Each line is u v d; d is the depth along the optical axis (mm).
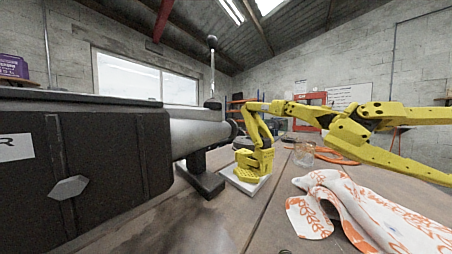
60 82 1209
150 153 148
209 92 3271
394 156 83
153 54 2004
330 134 119
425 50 1410
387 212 168
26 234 76
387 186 249
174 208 196
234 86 4135
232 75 4170
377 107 94
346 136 105
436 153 1402
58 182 84
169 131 176
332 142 115
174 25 1784
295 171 339
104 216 112
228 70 3895
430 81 1402
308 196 208
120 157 122
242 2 1526
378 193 227
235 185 263
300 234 148
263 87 3311
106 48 1500
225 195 235
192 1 1575
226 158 455
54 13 1137
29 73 1049
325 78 2258
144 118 140
